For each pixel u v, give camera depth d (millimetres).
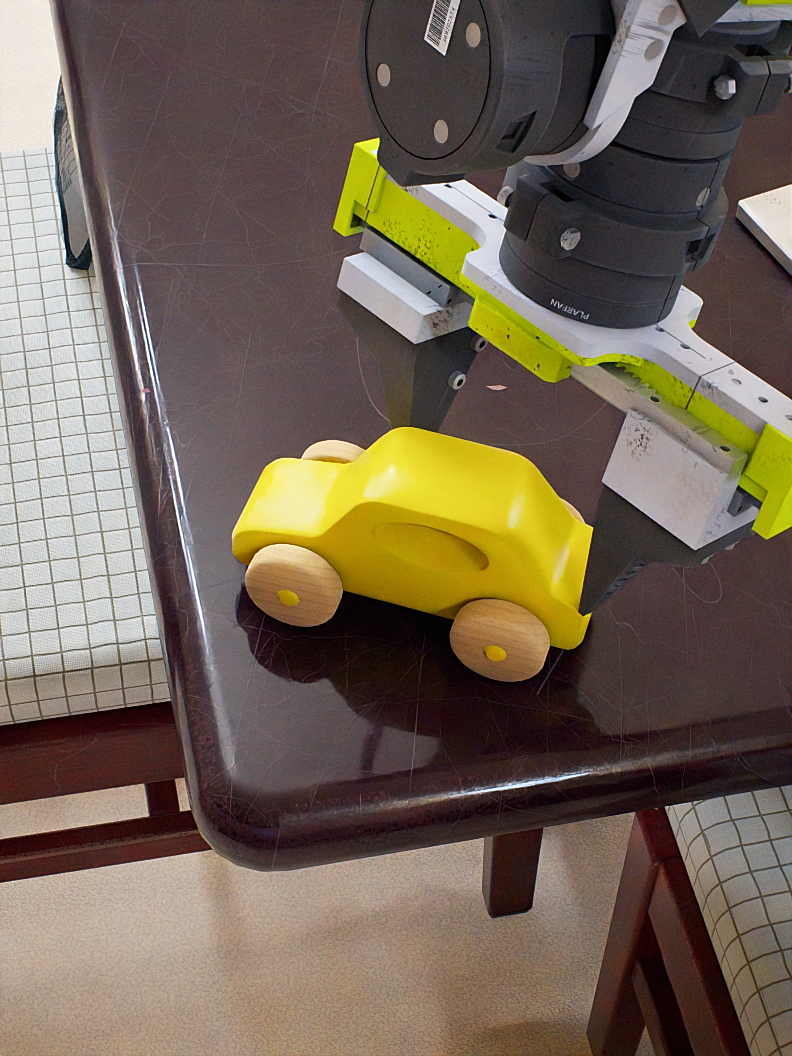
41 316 1163
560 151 536
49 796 1064
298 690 664
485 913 1270
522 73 495
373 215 650
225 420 746
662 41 506
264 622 682
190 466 730
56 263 1195
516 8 492
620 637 683
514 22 491
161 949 1245
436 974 1240
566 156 535
